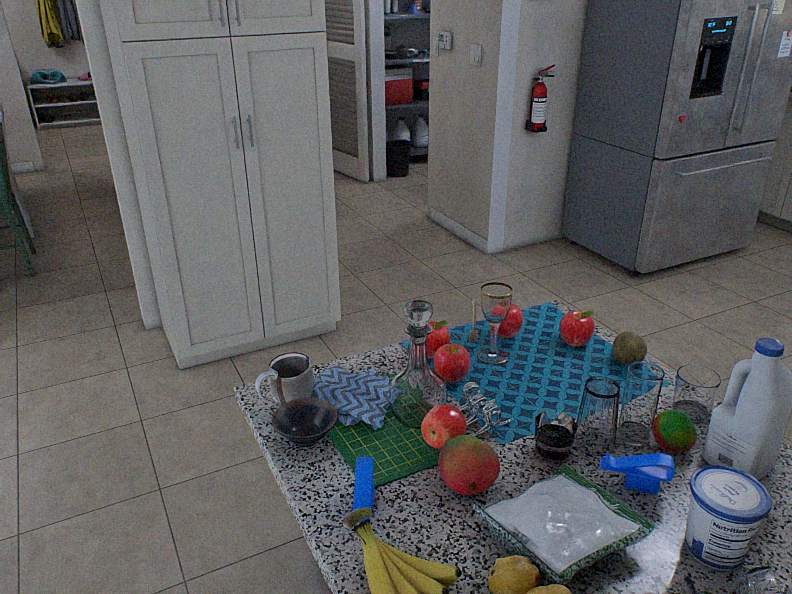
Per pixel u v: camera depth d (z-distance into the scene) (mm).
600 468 1163
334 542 1066
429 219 4953
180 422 2827
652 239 3852
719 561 1005
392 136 6425
